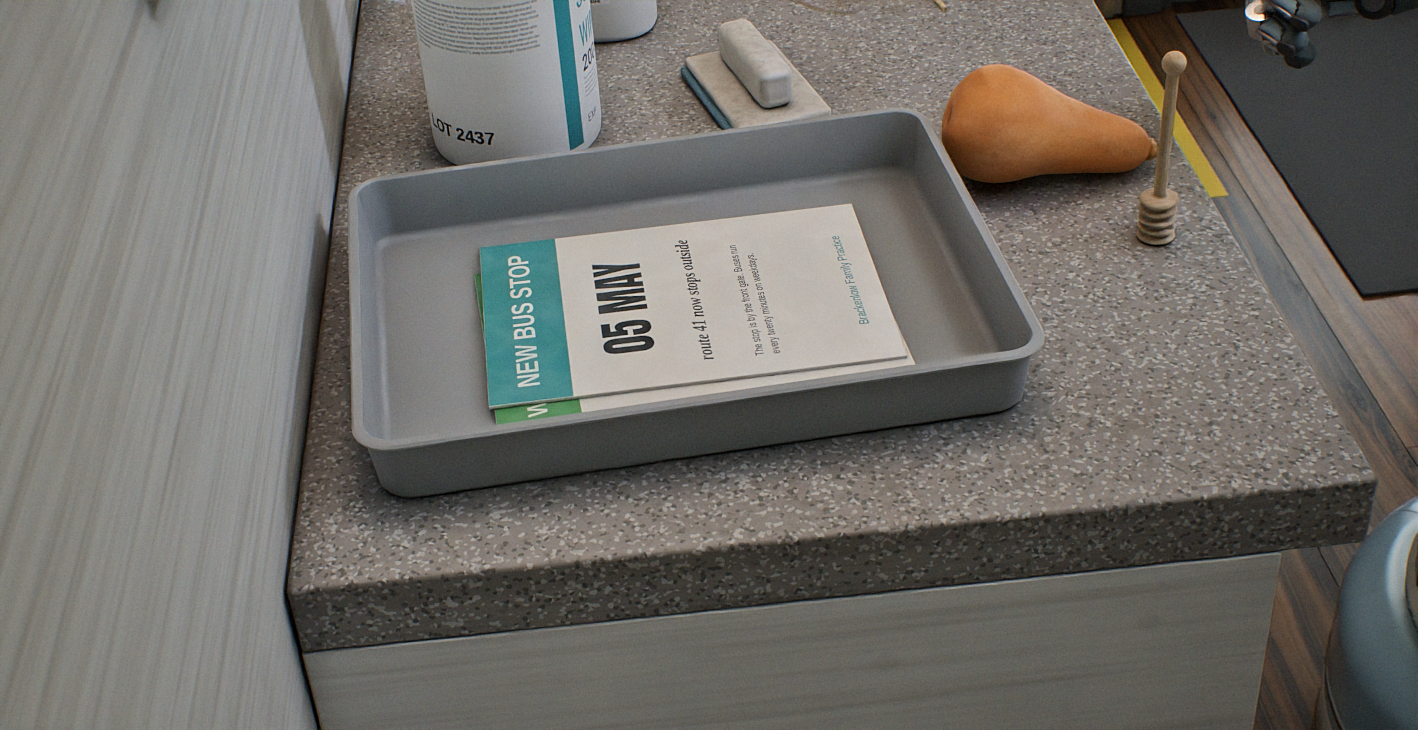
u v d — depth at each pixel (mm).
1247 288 987
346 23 1275
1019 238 1041
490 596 862
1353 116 2878
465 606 865
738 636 889
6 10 538
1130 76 1179
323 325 1020
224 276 799
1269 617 908
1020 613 894
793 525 863
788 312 984
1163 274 1003
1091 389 928
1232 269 1002
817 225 1050
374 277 1039
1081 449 892
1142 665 921
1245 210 2699
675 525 868
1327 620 2039
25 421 518
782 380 941
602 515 878
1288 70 3007
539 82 1102
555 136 1127
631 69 1233
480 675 891
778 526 863
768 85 1136
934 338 966
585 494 891
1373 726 1679
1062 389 930
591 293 1011
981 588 882
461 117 1118
